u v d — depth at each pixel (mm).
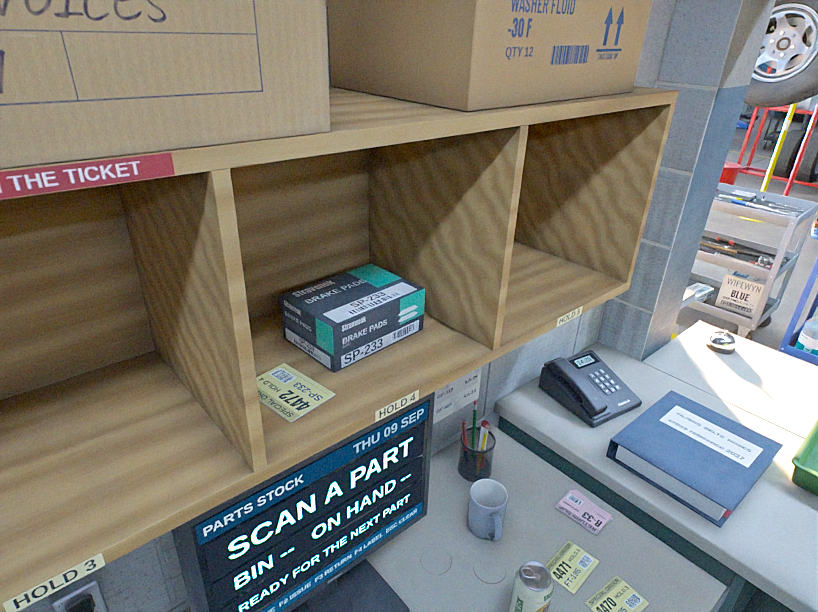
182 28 360
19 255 600
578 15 650
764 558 1047
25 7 305
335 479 811
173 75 367
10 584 441
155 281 634
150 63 355
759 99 3758
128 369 704
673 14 1307
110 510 507
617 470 1238
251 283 807
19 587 439
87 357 690
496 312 743
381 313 735
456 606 997
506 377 1446
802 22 3499
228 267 447
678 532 1126
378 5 637
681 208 1422
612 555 1104
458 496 1225
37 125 328
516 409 1419
